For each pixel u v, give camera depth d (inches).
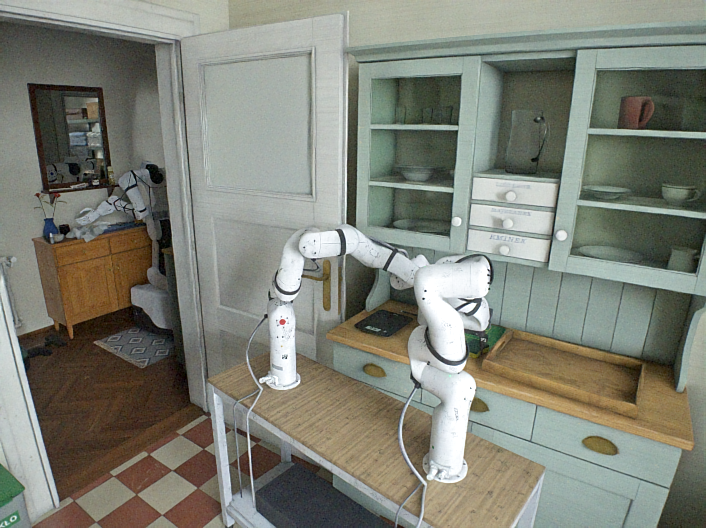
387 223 77.57
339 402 60.23
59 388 112.60
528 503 45.72
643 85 54.28
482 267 39.74
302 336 81.41
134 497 79.29
